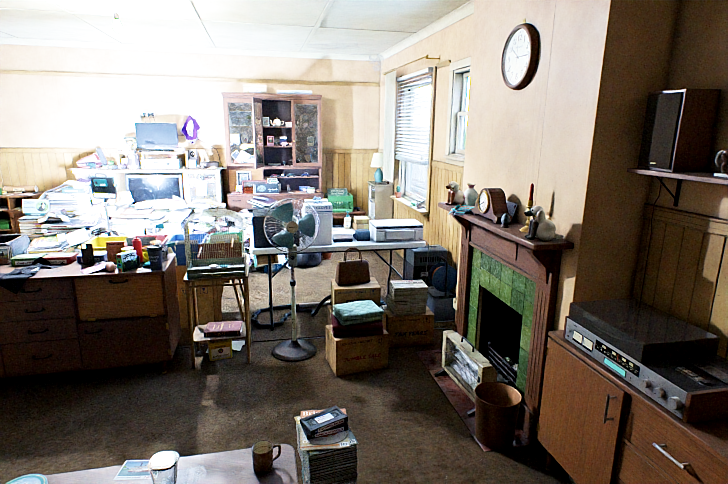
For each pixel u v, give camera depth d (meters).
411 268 4.744
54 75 6.324
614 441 1.907
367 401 3.063
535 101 2.618
